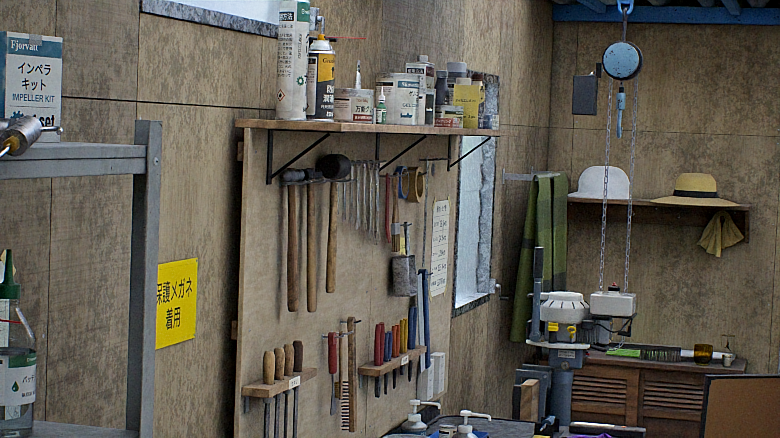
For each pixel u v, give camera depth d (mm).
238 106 3120
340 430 3791
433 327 4675
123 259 2638
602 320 5186
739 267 6531
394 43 4228
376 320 4051
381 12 4087
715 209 6529
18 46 1631
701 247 6572
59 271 2415
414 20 4421
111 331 2608
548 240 5929
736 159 6513
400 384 4330
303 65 3087
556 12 6639
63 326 2439
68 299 2450
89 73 2476
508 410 6180
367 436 4030
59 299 2421
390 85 3762
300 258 3419
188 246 2910
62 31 2381
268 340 3246
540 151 6558
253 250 3128
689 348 6608
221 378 3113
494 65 5537
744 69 6485
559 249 6212
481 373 5621
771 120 6464
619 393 6621
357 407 3924
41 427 1771
